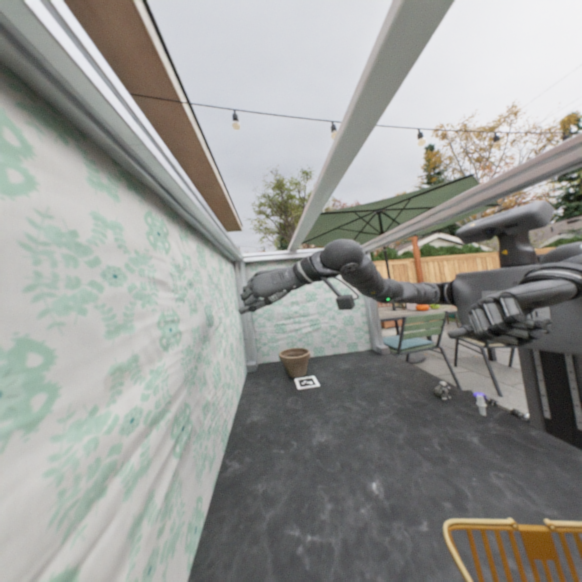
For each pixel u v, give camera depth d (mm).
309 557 216
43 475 100
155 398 196
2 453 87
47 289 114
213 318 422
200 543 236
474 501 255
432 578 193
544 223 447
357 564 207
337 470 315
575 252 272
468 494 264
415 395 500
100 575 121
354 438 377
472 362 2087
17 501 90
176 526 201
